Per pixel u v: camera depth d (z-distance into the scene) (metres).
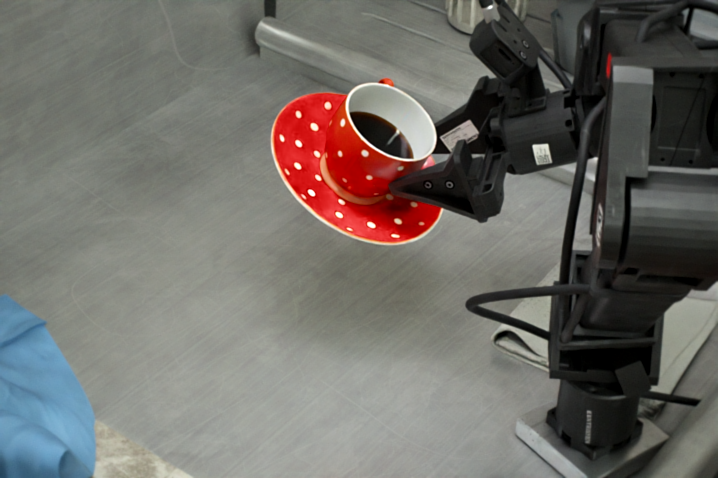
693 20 1.481
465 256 1.371
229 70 1.631
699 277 0.859
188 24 1.548
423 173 1.154
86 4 1.411
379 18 1.712
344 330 1.280
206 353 1.250
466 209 1.151
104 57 1.461
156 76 1.538
